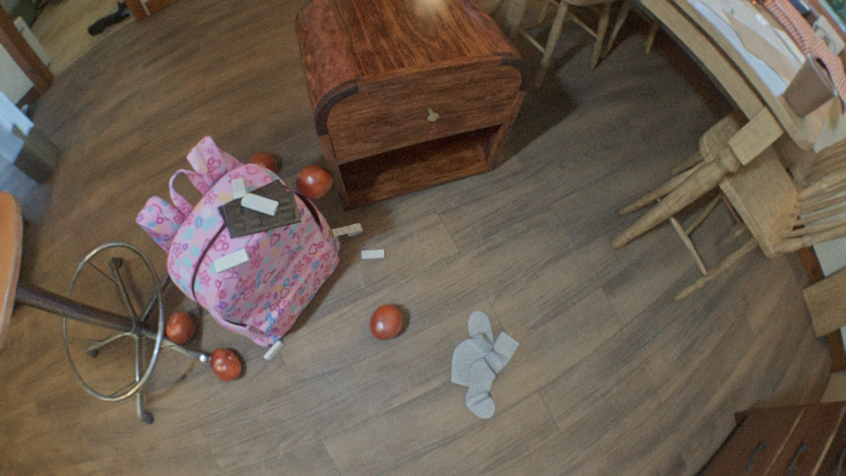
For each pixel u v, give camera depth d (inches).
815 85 10.06
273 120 46.09
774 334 36.08
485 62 25.03
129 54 53.79
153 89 49.14
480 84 27.46
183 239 21.96
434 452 31.98
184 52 52.58
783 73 14.35
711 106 52.70
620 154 46.18
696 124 50.34
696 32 18.40
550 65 52.19
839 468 7.53
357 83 23.48
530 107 48.31
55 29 65.59
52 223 39.09
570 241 40.89
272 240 24.43
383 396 34.04
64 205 40.39
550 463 31.41
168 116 46.64
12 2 58.94
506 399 34.17
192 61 51.43
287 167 43.32
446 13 27.03
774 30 18.08
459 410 33.71
